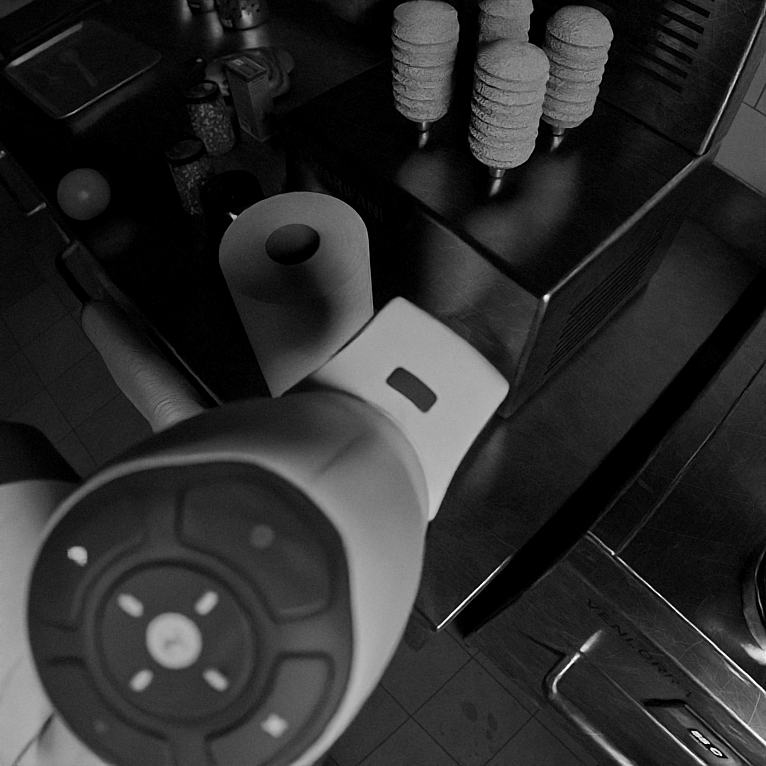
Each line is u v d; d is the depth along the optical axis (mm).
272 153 884
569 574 438
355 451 148
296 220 504
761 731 360
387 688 1332
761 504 441
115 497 112
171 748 104
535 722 1277
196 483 113
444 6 439
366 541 122
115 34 1078
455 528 607
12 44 1691
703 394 492
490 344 562
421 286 591
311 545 113
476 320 553
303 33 1052
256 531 111
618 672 502
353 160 534
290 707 105
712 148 536
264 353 551
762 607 382
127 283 776
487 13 426
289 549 111
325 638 109
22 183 2218
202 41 1061
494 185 510
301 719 106
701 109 486
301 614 113
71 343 1825
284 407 158
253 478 118
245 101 840
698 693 389
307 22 1073
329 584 111
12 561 162
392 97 575
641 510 446
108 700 105
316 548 113
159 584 108
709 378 654
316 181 612
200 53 1039
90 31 1121
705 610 406
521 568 1452
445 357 249
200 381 716
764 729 361
